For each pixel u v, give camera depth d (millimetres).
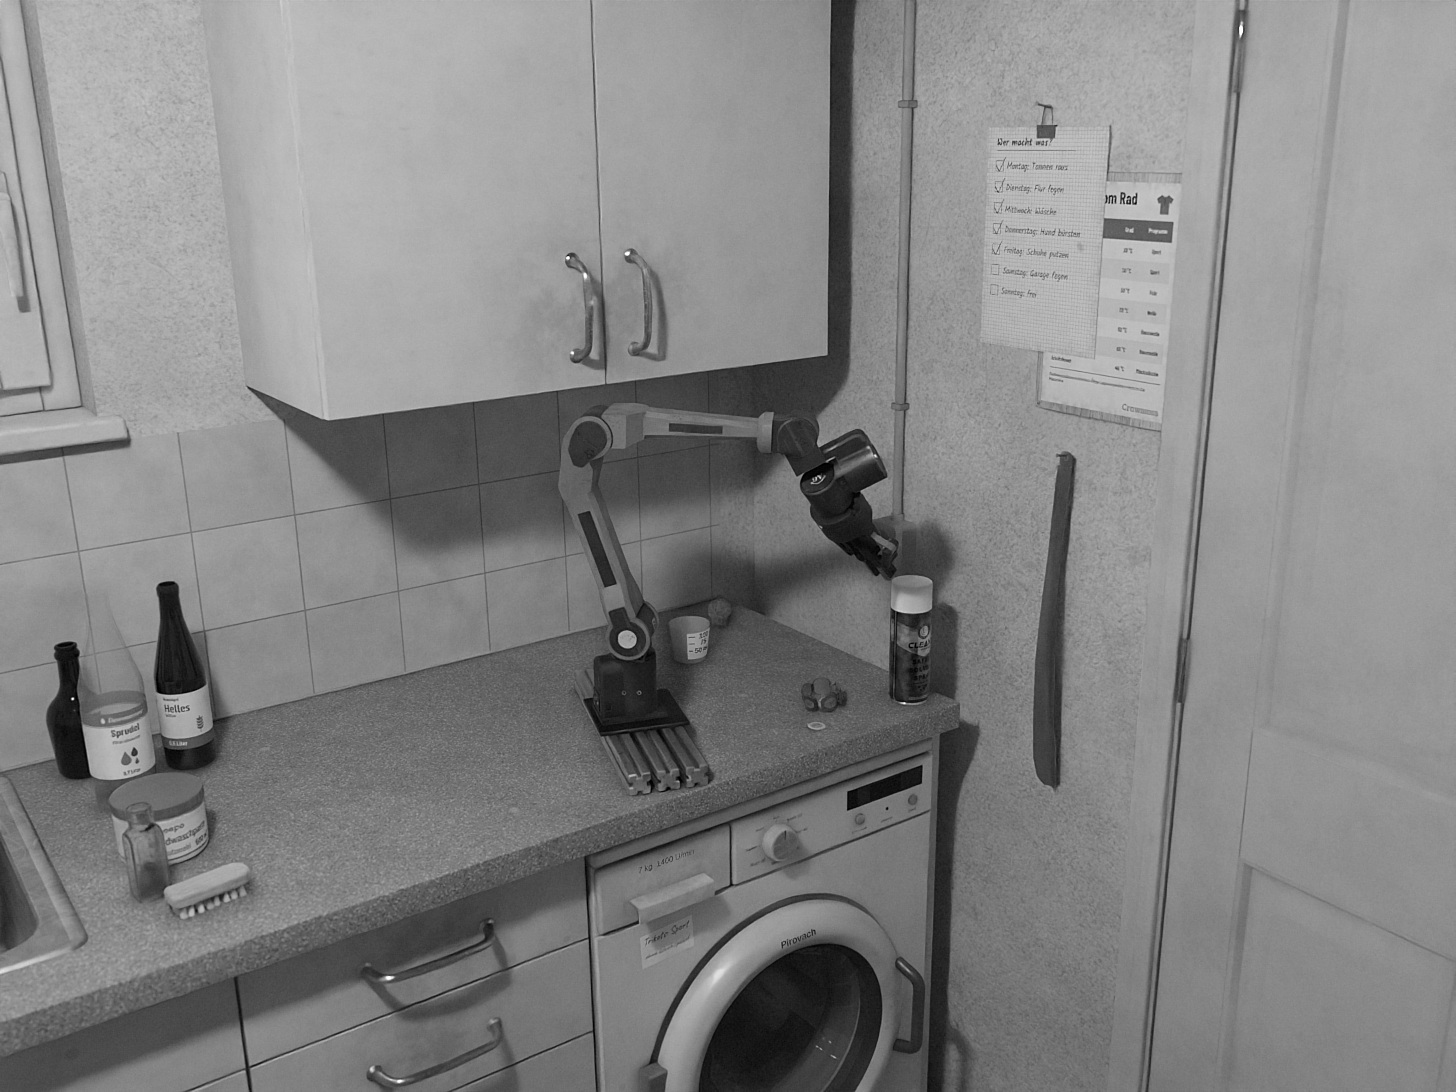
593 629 2417
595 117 1837
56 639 1910
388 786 1850
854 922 2048
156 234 1864
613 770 1887
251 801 1814
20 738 1913
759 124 1984
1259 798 1776
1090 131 1787
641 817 1783
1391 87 1478
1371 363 1552
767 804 1946
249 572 2045
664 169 1911
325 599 2124
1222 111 1627
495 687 2172
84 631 1929
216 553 2010
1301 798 1725
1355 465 1590
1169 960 1949
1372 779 1641
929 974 2265
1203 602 1791
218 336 1942
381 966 1656
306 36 1597
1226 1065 1911
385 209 1698
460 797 1816
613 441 1835
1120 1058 2040
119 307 1858
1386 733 1619
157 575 1969
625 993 1878
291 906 1567
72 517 1885
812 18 1993
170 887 1552
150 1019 1503
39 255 1864
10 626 1872
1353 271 1549
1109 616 1922
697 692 2142
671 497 2455
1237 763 1794
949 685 2219
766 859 1967
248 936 1510
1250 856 1804
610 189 1870
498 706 2101
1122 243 1781
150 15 1797
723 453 2501
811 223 2079
